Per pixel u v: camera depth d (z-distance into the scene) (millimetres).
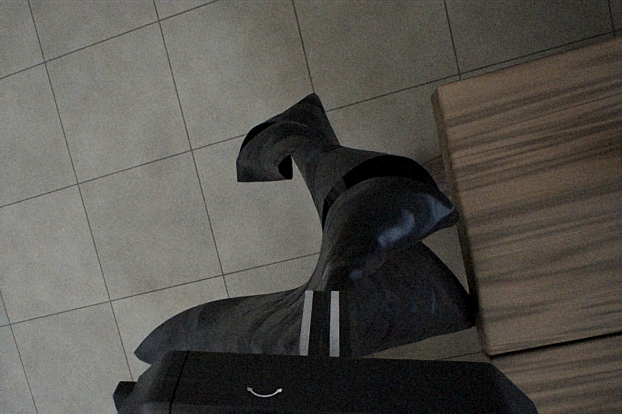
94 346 1357
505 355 480
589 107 431
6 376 1424
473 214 463
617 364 460
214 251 1254
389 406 130
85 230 1308
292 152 398
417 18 1085
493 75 441
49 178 1303
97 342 1353
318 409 131
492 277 468
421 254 432
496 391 132
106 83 1235
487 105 446
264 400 136
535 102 438
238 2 1148
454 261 1152
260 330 289
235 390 139
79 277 1333
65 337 1369
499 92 442
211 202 1235
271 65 1157
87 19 1218
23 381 1417
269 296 342
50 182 1305
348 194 270
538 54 1053
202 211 1243
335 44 1124
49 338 1379
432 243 1155
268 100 1172
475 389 133
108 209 1287
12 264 1363
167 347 424
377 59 1113
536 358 473
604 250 447
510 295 468
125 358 1346
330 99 1145
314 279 269
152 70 1210
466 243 473
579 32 1032
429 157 1127
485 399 129
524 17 1046
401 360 144
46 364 1394
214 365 149
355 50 1119
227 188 1222
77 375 1381
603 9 1017
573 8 1027
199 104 1202
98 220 1297
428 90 1104
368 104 1132
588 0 1019
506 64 1067
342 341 173
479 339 508
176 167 1237
